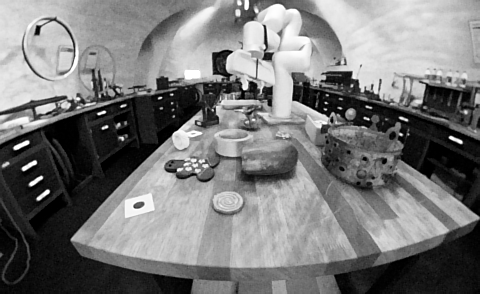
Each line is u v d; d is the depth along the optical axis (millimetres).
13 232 848
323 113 3722
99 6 1609
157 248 206
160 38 4034
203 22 4638
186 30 4395
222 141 462
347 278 822
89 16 1571
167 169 391
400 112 1630
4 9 615
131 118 2469
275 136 628
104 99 1927
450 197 258
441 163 1203
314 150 511
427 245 193
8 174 719
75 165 1646
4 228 843
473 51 892
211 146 539
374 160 305
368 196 300
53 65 1426
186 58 6076
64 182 1604
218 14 4523
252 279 200
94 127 1664
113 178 1809
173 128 3660
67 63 1597
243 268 189
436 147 1295
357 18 2367
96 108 1677
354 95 2656
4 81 899
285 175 383
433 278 655
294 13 762
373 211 261
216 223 255
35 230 948
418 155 1388
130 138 2432
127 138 2433
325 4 2711
